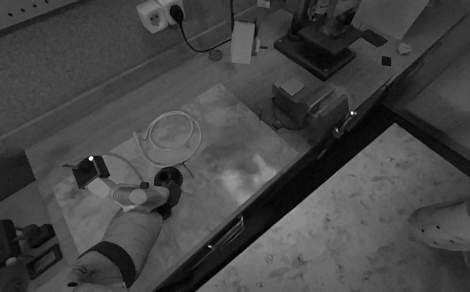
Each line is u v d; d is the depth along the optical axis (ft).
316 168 5.069
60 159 2.053
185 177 1.923
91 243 1.672
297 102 1.930
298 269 1.477
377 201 1.690
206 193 1.846
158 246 1.650
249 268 1.487
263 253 1.530
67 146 2.123
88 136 2.177
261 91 2.415
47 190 1.903
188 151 2.053
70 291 0.615
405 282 1.425
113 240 0.857
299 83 2.008
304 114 1.855
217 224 1.718
